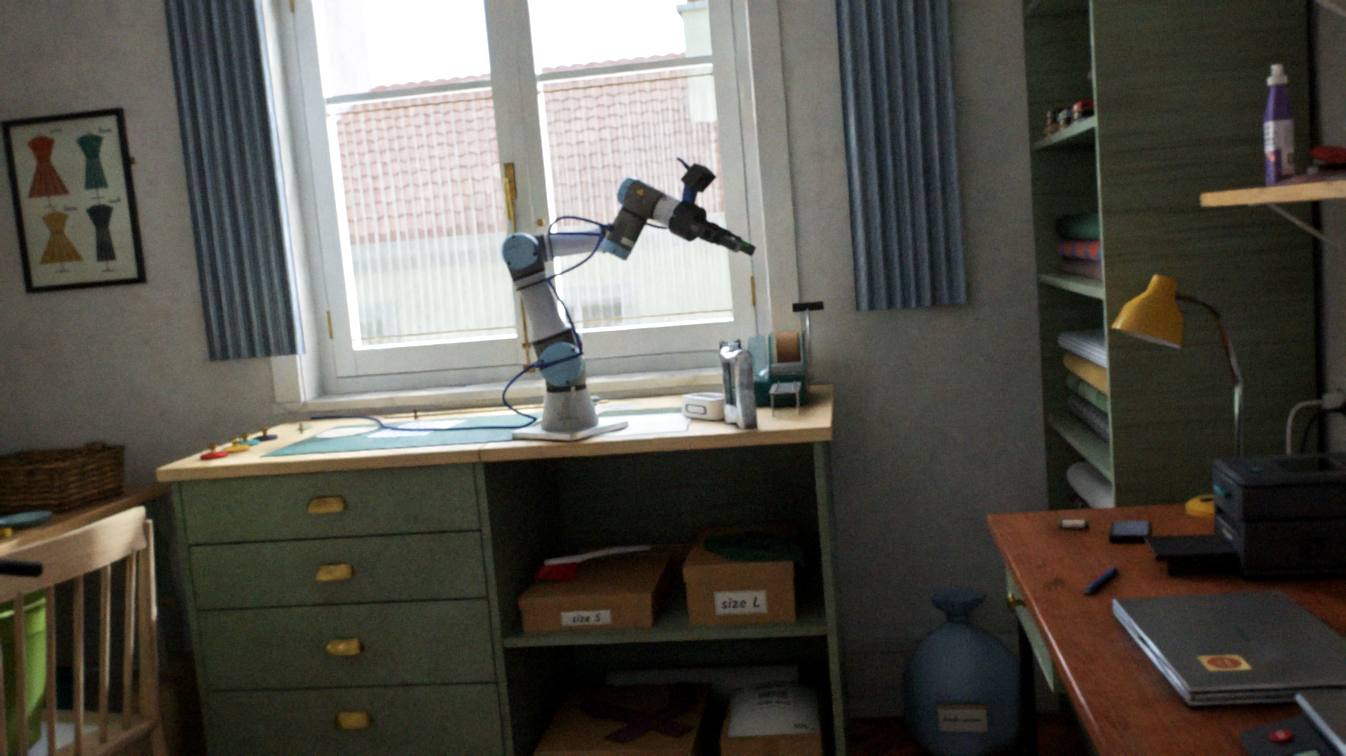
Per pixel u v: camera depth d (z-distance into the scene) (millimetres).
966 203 3009
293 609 2654
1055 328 2976
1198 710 1284
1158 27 2134
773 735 2595
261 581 2657
